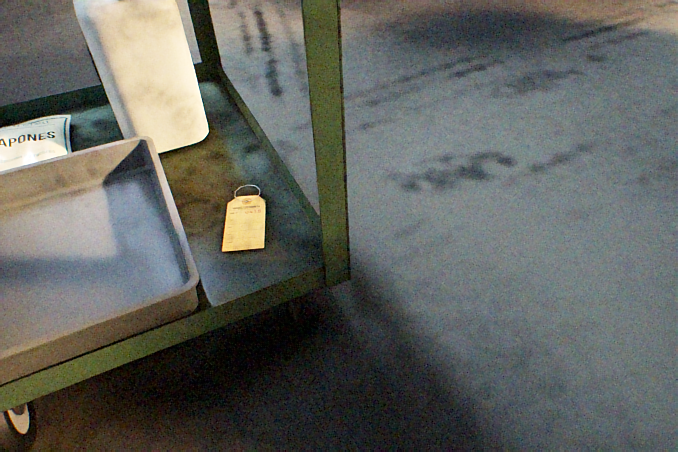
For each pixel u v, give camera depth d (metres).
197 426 0.576
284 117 1.068
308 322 0.603
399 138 1.000
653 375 0.611
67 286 0.561
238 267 0.584
